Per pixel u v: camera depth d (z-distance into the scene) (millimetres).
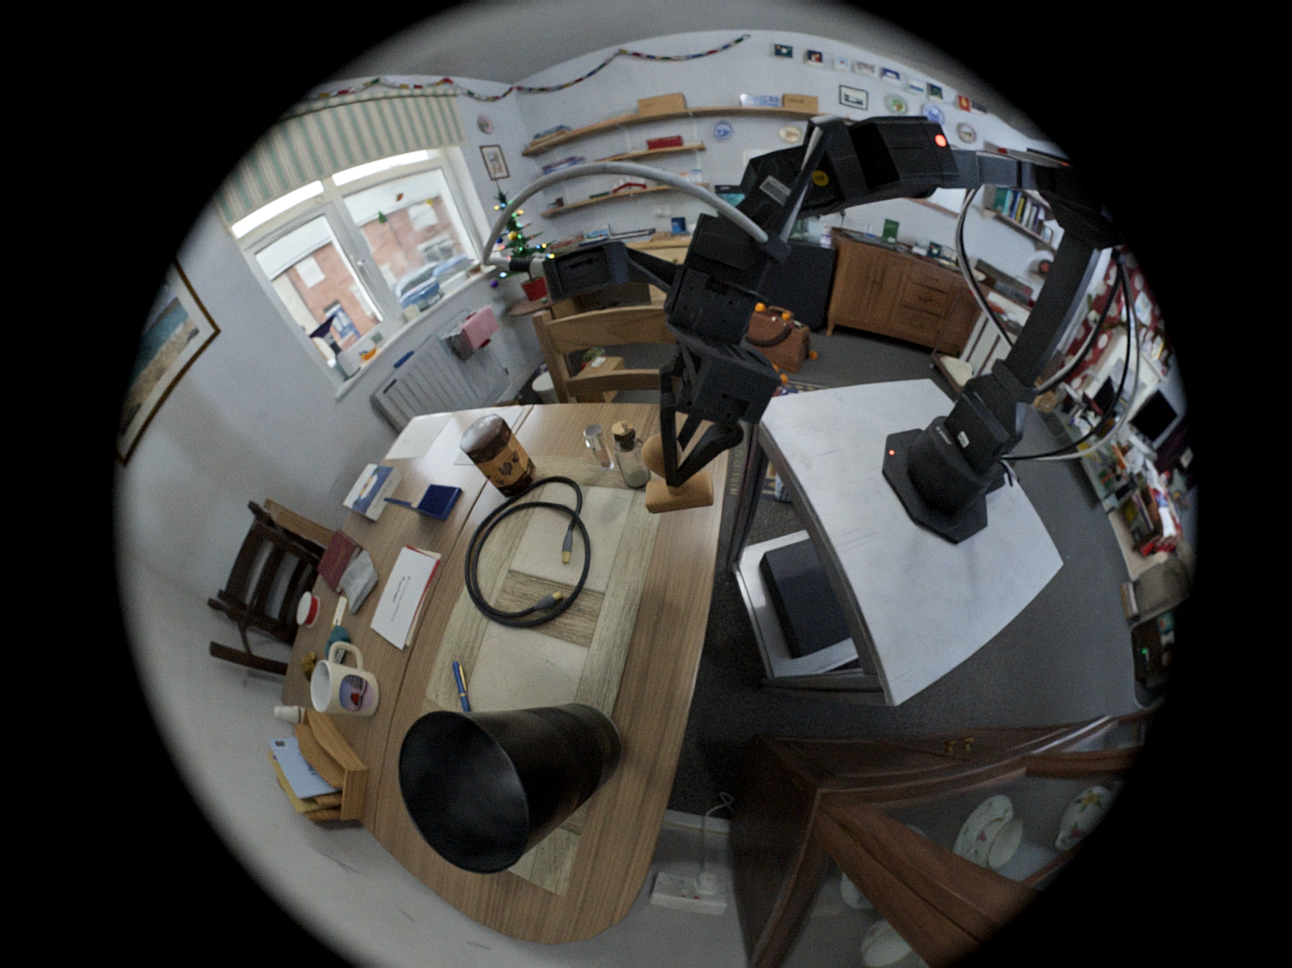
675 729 267
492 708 294
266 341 401
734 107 741
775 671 766
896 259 1169
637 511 414
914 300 1338
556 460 491
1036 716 443
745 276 131
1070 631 528
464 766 155
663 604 343
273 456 554
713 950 144
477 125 697
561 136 1013
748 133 963
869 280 1382
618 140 1140
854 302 1566
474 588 377
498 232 100
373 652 343
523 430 553
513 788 182
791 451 403
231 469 379
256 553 488
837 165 66
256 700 220
